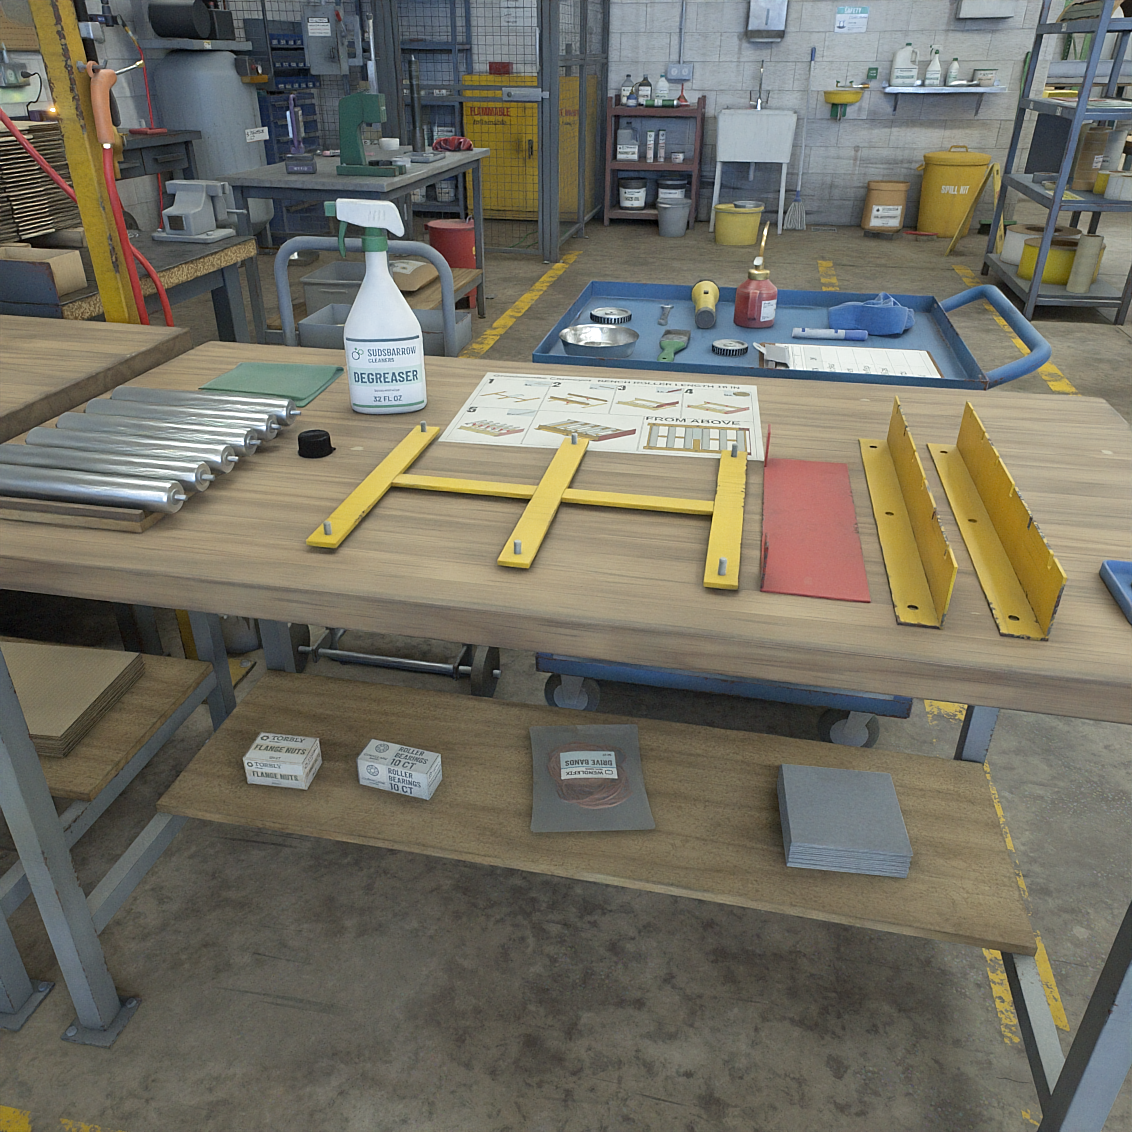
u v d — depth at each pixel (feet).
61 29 5.022
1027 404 4.400
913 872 4.606
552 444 3.933
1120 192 15.787
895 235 24.124
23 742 3.847
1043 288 17.105
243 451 3.650
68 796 5.113
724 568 2.866
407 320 4.091
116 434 3.590
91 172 5.353
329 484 3.561
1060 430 4.098
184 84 18.996
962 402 4.425
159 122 20.331
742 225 23.208
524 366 4.915
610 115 24.637
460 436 4.010
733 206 23.777
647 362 5.246
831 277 20.129
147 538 3.159
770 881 4.547
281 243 22.963
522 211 26.209
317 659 7.069
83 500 3.246
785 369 5.110
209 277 7.561
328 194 11.946
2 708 3.716
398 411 4.245
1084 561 3.046
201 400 4.001
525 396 4.481
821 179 25.690
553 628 2.748
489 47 25.821
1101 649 2.599
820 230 25.357
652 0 24.528
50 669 5.821
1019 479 3.628
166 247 7.401
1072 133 15.381
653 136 25.003
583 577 2.938
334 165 13.298
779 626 2.692
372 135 26.661
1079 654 2.576
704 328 6.288
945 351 5.829
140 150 16.272
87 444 3.570
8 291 5.769
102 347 4.931
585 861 4.650
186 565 2.995
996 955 5.036
